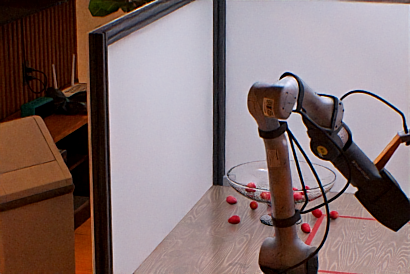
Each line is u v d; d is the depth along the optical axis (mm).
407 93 3205
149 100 2777
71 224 4365
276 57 3275
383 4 3141
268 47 3271
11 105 5661
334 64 3235
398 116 3234
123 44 2561
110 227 2503
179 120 3035
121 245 2680
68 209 4337
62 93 5799
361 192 2537
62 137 5326
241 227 3079
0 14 5218
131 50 2616
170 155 2987
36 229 4256
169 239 2998
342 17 3184
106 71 2387
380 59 3194
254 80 3315
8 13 5293
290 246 2422
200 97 3210
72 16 6237
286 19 3230
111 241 2516
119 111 2579
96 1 6458
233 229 3065
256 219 3138
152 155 2841
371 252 2899
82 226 5838
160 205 2944
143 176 2789
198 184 3275
